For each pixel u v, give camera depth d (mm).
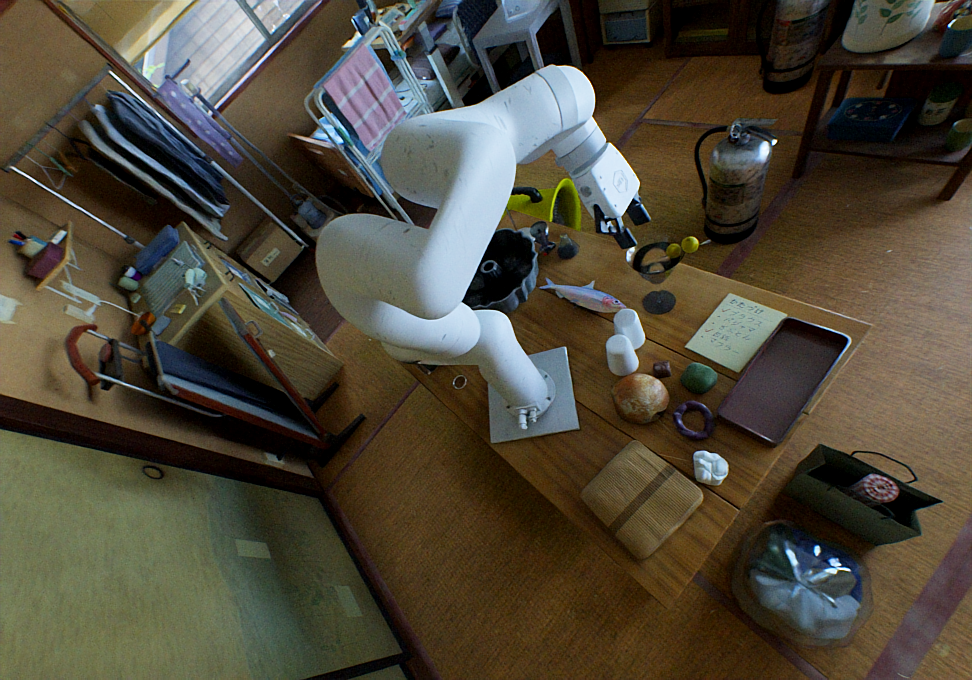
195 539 1152
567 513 738
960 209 1276
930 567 959
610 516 673
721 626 1077
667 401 725
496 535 1463
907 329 1194
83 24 2141
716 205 1455
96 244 2581
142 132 2097
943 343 1141
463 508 1570
